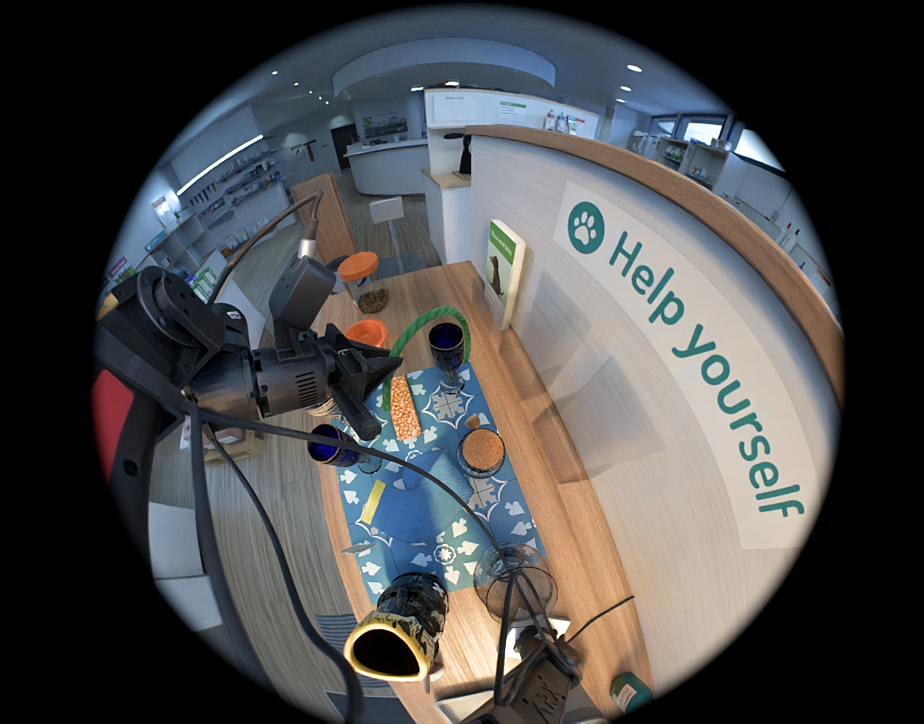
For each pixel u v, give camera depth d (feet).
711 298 0.328
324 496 1.027
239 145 4.511
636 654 0.443
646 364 0.604
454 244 5.215
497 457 0.832
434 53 3.285
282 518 3.127
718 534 0.322
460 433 1.230
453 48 3.099
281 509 3.218
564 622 0.648
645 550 0.657
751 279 0.212
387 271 6.308
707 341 0.372
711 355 0.368
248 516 2.994
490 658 0.583
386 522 0.973
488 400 1.335
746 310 0.247
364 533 0.941
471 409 1.301
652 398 0.606
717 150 2.548
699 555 0.373
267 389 0.403
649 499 0.653
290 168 14.969
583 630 0.631
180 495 2.719
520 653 0.509
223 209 7.068
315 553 2.878
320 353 0.519
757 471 0.237
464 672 0.529
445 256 5.585
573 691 0.328
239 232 8.780
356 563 0.855
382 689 1.378
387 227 8.603
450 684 0.474
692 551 0.407
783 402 0.181
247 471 3.506
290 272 0.376
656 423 0.602
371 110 11.203
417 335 1.579
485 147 0.974
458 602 0.777
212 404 0.290
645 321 0.562
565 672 0.289
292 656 1.410
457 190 3.964
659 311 0.499
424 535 0.949
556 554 0.894
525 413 1.293
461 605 0.768
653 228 0.410
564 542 0.924
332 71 3.527
